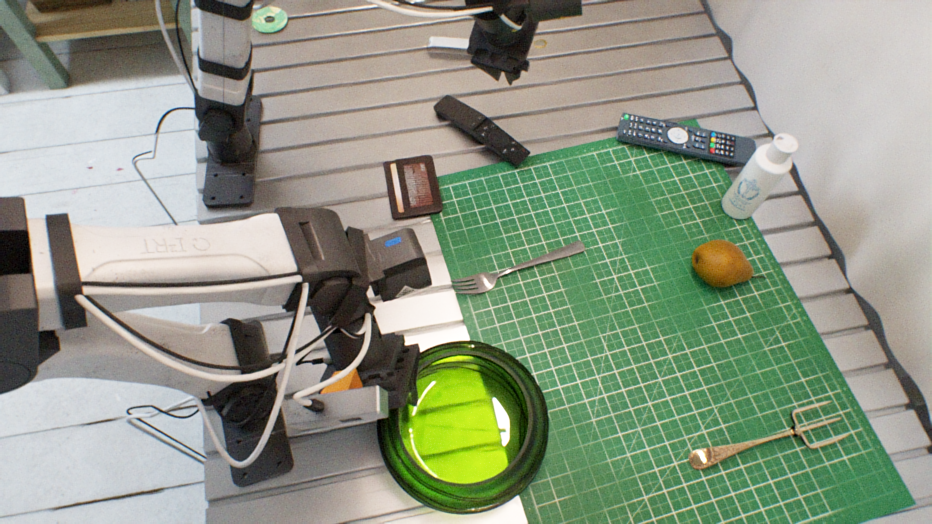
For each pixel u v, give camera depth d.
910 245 0.777
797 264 0.913
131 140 2.042
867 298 0.873
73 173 1.980
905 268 0.799
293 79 1.028
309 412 0.582
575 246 0.896
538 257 0.884
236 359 0.649
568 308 0.857
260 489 0.748
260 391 0.673
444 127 1.005
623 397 0.805
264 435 0.534
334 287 0.542
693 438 0.784
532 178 0.950
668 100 1.028
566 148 0.977
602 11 1.115
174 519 1.543
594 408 0.797
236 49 0.746
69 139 2.037
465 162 0.963
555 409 0.796
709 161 0.973
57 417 1.645
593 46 1.077
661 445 0.779
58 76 2.081
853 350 0.843
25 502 1.552
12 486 1.568
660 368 0.823
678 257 0.897
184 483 1.581
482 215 0.919
